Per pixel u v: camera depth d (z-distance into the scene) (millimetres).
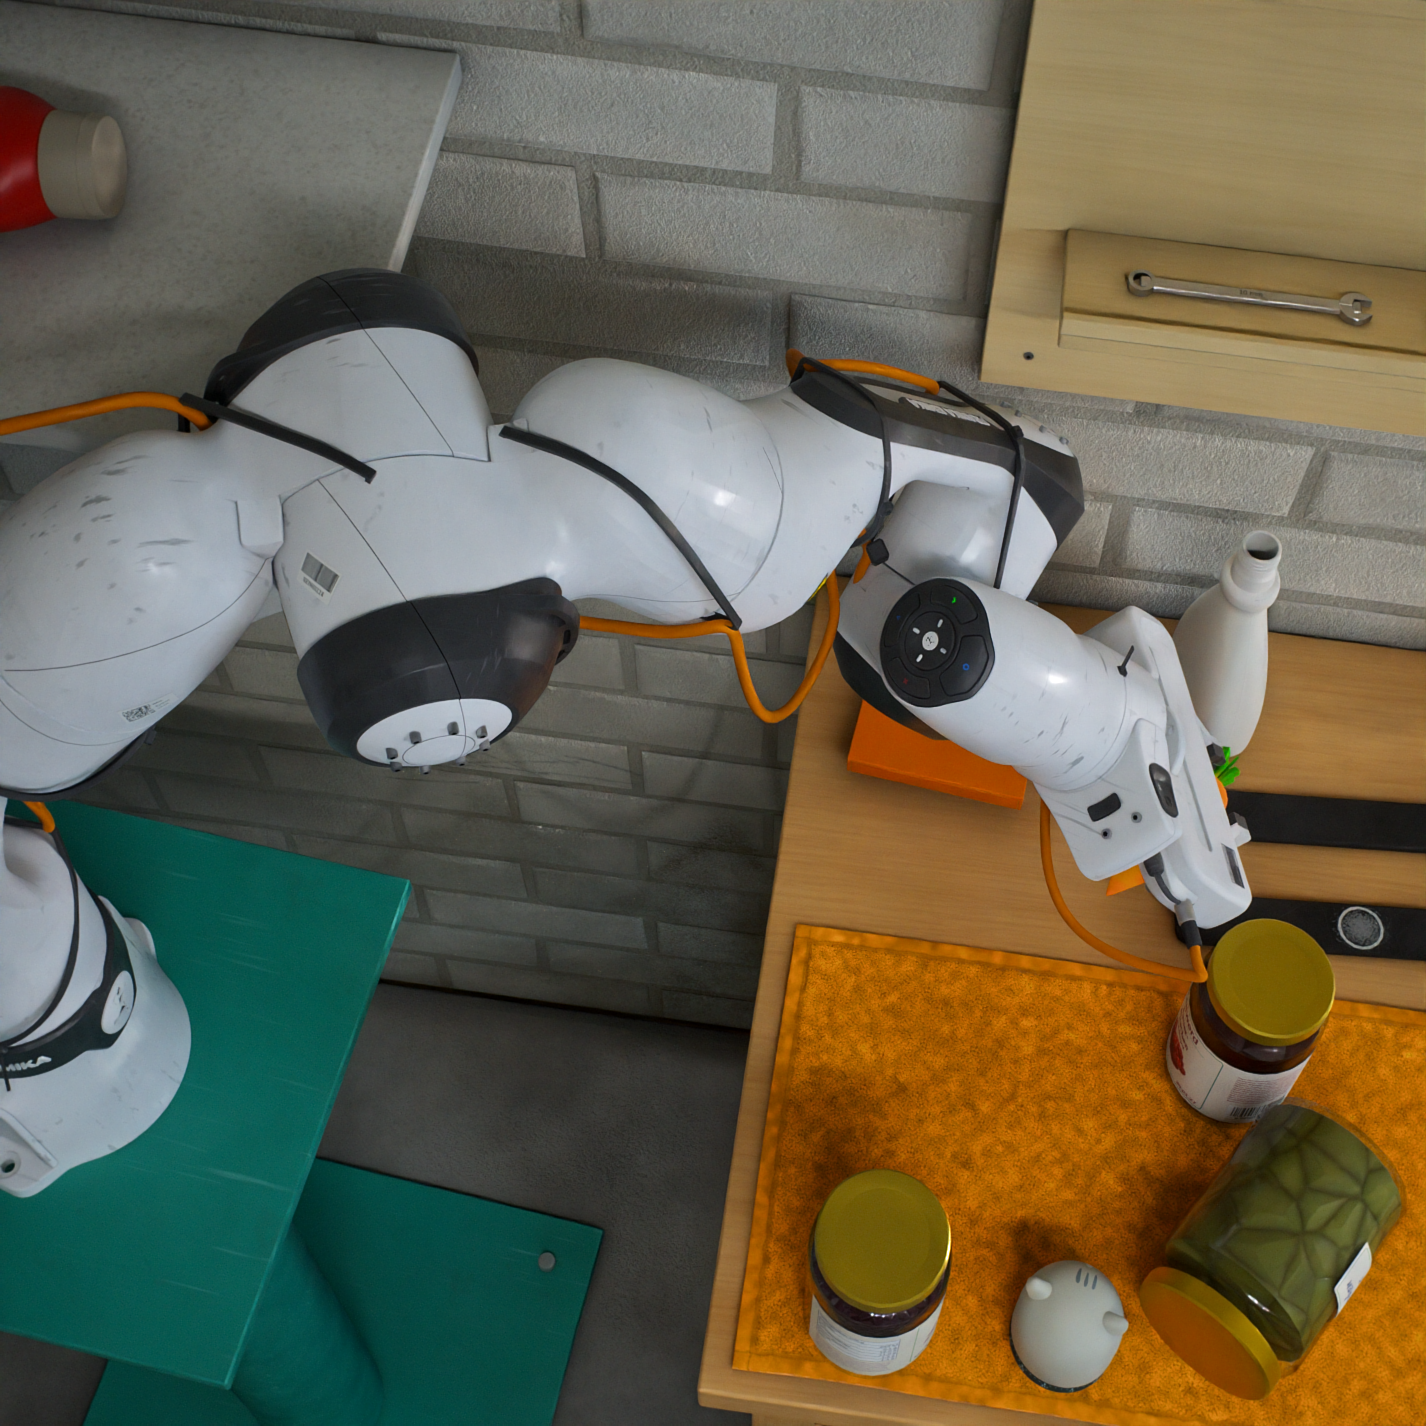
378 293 853
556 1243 2105
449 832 1944
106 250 1048
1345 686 1460
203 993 1295
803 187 1195
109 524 792
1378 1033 1312
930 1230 1088
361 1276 2081
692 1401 2037
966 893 1361
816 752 1416
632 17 1102
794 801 1394
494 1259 2094
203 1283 1197
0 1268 1198
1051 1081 1287
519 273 1284
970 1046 1298
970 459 1056
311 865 1346
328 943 1316
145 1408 2005
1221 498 1375
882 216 1201
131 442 813
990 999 1316
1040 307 1221
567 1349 2048
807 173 1181
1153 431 1331
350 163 1087
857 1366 1155
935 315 1267
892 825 1387
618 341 1325
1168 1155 1264
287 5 1133
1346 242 1145
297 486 825
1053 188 1141
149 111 1103
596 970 2167
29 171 1013
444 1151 2167
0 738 859
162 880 1336
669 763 1773
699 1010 2216
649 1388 2043
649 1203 2144
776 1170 1250
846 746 1419
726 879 1945
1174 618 1496
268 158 1087
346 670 805
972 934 1345
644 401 850
